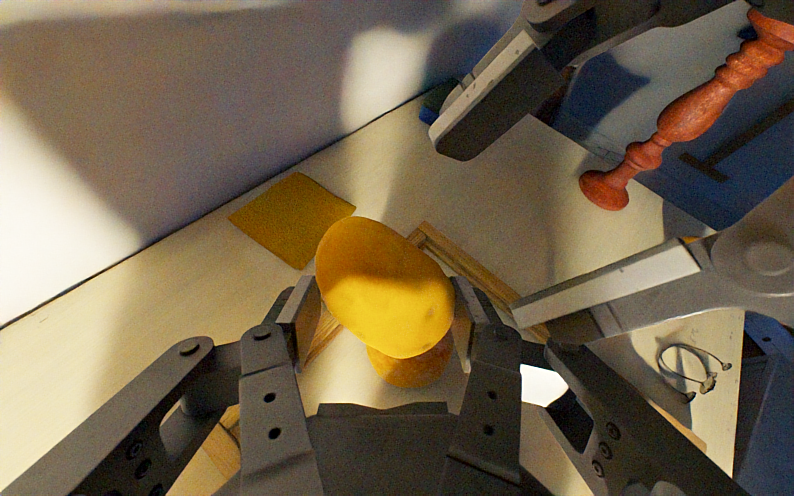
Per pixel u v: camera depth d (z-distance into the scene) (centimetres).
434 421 6.8
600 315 6.5
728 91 30.7
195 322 25.6
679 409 29.7
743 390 52.0
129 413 6.6
